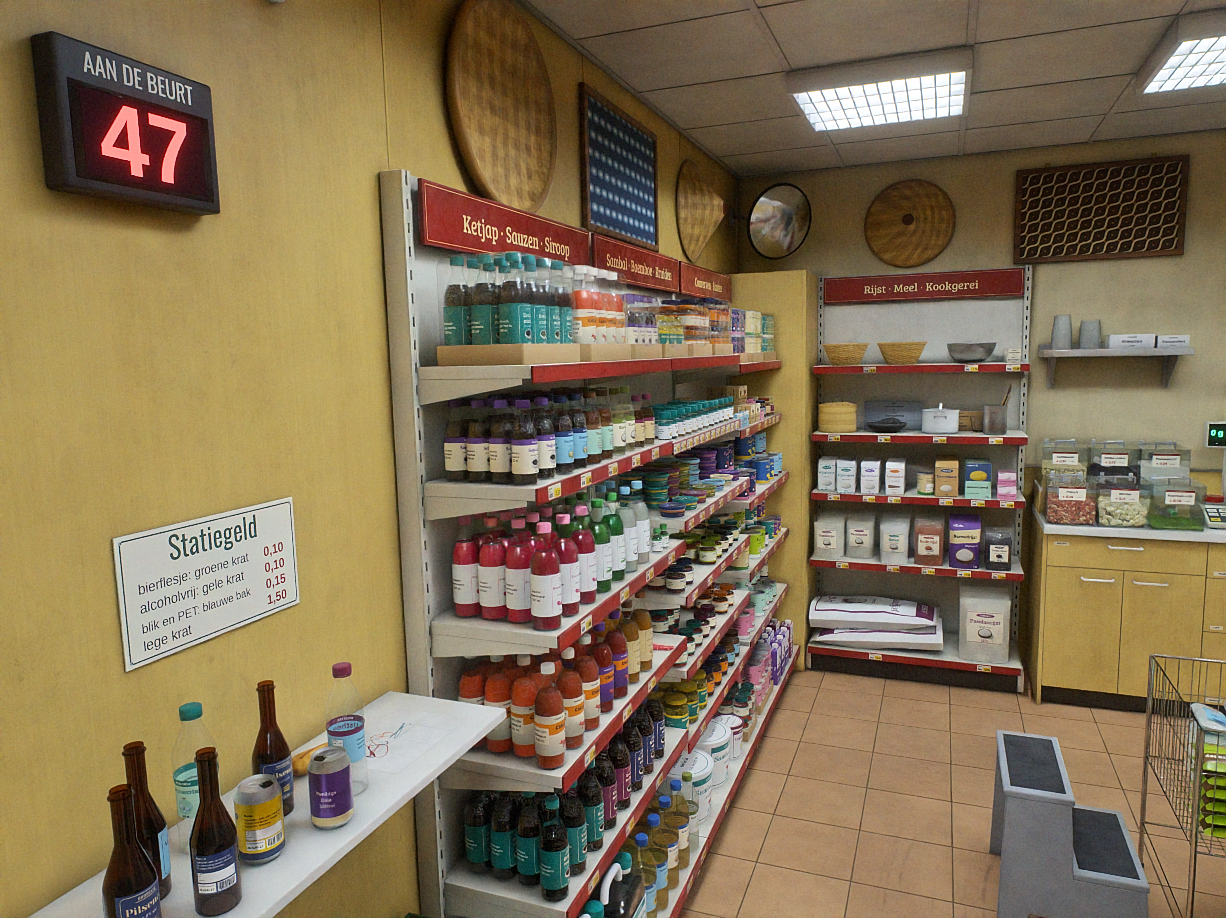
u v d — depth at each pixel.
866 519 4.507
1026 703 4.082
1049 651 4.013
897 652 4.391
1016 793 2.447
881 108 3.299
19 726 1.114
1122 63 2.999
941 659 4.279
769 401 4.434
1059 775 2.528
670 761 2.559
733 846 2.965
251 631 1.487
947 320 4.476
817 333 4.724
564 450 1.937
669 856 2.480
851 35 2.667
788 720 3.957
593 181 2.843
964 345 4.211
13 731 1.107
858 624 4.459
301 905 1.622
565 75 2.649
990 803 3.203
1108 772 3.412
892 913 2.596
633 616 2.397
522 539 2.006
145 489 1.282
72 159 1.117
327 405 1.657
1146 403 4.233
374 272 1.784
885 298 4.544
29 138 1.108
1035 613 4.194
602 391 2.178
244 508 1.460
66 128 1.108
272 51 1.502
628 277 2.967
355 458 1.741
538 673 1.960
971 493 4.223
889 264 4.589
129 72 1.191
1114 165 4.136
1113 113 3.642
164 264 1.304
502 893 1.929
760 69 2.971
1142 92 3.088
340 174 1.677
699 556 3.089
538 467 1.861
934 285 4.445
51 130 1.108
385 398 1.830
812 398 4.602
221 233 1.405
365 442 1.770
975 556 4.222
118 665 1.247
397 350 1.822
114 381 1.230
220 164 1.400
